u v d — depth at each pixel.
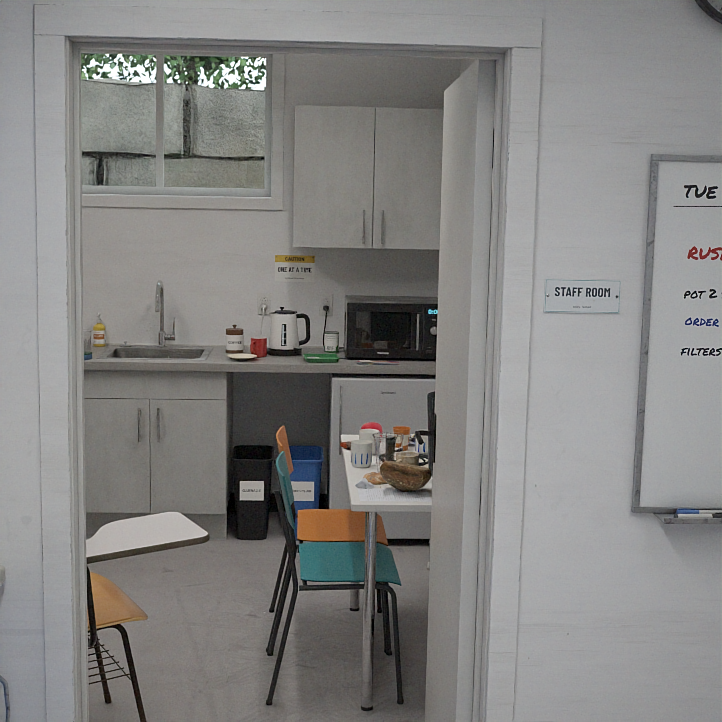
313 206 5.908
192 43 2.510
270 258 6.264
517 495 2.648
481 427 2.761
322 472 6.443
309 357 5.903
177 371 5.735
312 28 2.482
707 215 2.577
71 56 2.509
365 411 5.766
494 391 2.639
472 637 2.834
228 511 6.444
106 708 3.991
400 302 5.900
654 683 2.741
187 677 4.261
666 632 2.724
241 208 6.207
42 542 2.613
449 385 3.204
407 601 5.102
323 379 6.370
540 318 2.605
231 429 6.245
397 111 5.860
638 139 2.559
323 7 2.488
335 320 6.327
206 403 5.764
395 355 5.902
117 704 4.024
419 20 2.489
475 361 2.739
